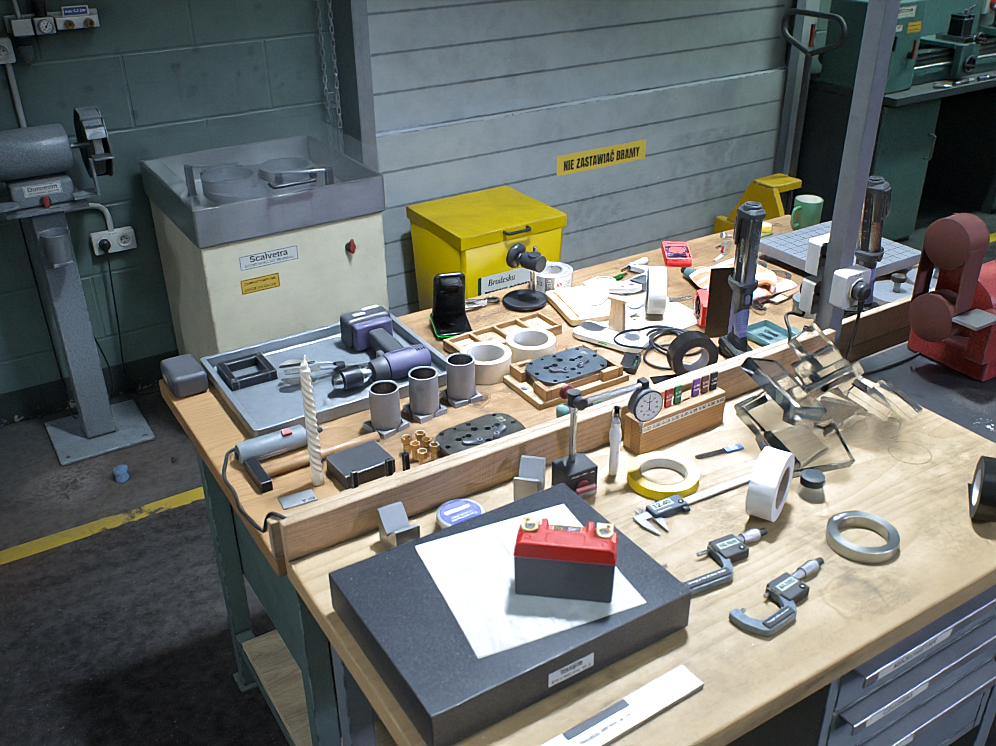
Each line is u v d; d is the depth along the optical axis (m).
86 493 3.152
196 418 1.906
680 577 1.419
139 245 3.525
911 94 4.670
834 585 1.400
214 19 3.344
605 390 1.988
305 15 3.506
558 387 1.923
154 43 3.272
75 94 3.207
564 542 1.239
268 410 1.923
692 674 1.242
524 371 1.982
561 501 1.469
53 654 2.522
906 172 4.820
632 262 2.536
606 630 1.227
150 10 3.224
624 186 4.454
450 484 1.569
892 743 1.552
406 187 3.843
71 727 2.311
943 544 1.479
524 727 1.180
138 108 3.330
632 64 4.257
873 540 1.490
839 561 1.447
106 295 3.535
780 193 4.562
